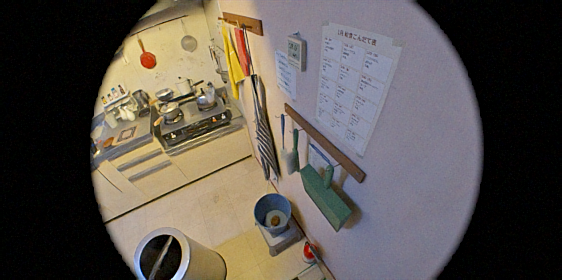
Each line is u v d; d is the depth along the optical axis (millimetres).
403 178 365
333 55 397
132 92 1489
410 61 255
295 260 1375
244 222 1610
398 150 349
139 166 1392
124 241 1446
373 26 281
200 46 1585
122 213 1564
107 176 1254
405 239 425
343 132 486
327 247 1075
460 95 207
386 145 373
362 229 607
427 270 379
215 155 1790
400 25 240
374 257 605
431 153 286
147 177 1503
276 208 1434
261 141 1042
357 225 628
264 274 1309
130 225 1571
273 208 1433
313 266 1278
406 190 369
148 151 1361
